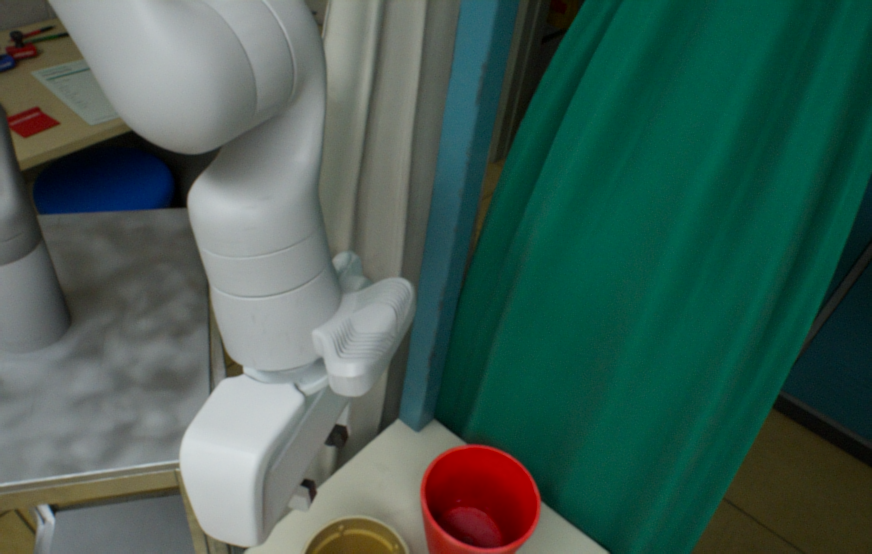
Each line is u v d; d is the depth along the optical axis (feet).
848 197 1.391
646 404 2.008
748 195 1.547
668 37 1.485
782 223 1.467
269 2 1.054
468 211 1.908
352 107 1.653
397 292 1.386
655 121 1.581
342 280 1.623
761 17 1.308
